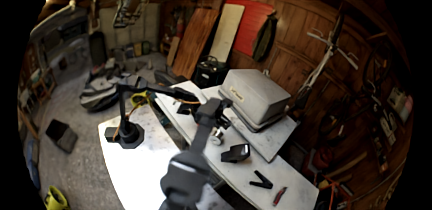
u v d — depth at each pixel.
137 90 0.424
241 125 0.836
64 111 1.267
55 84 1.483
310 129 1.843
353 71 0.953
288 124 0.955
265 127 0.852
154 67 3.398
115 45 3.240
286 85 1.967
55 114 1.053
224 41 2.442
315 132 1.773
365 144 0.859
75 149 0.971
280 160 0.719
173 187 0.187
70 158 0.809
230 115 0.891
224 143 0.757
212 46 2.710
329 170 1.563
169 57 3.554
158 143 0.675
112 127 0.594
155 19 3.806
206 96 1.015
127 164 0.512
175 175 0.215
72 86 1.861
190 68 2.838
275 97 0.757
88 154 1.063
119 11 0.878
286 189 0.551
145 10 3.211
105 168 1.068
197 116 0.399
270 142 0.764
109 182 0.957
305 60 1.533
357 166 0.809
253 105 0.773
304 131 1.951
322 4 0.879
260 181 0.588
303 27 1.328
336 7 0.716
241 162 0.672
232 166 0.642
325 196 0.757
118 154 0.532
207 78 2.114
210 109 0.405
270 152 0.700
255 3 1.676
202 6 2.491
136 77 0.454
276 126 0.903
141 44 3.826
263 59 2.106
